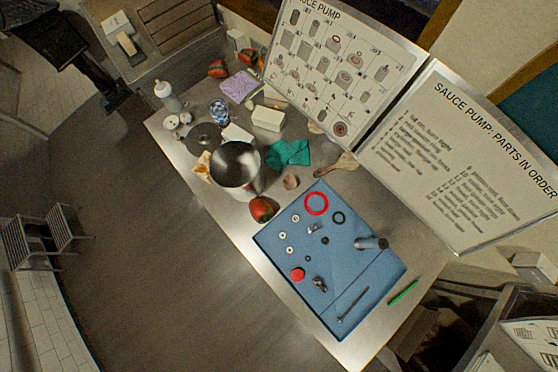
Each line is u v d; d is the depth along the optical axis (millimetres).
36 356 828
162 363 1158
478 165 391
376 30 411
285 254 604
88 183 1597
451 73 356
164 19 725
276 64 639
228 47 1038
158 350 1188
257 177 527
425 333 833
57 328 1006
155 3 650
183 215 1504
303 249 608
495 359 477
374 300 557
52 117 1884
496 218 401
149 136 1742
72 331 1089
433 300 1091
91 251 1403
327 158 711
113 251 1408
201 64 1001
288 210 648
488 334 506
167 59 847
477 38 291
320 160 709
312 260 597
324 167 686
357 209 651
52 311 1053
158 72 862
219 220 642
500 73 297
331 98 568
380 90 469
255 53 813
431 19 324
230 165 665
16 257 943
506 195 370
